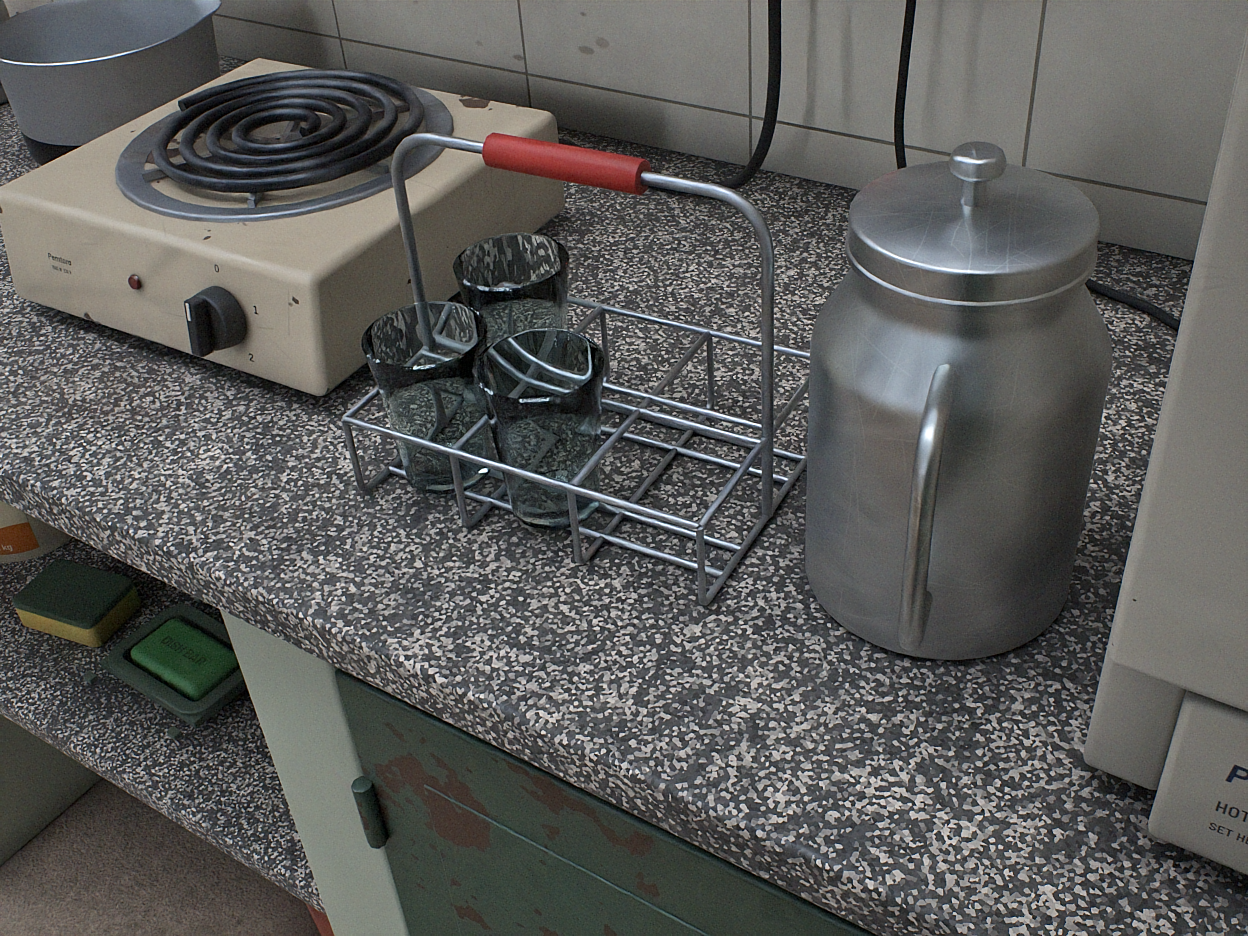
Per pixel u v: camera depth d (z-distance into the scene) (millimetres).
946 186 511
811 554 595
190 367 802
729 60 928
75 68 970
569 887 646
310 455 723
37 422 766
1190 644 417
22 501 736
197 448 735
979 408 489
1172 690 460
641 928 628
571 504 607
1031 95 820
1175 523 396
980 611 549
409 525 669
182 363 807
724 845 526
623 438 716
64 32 1095
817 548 583
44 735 1132
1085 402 501
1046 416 493
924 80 854
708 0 910
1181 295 792
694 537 642
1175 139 786
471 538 658
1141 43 767
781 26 890
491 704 571
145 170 831
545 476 608
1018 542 529
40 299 845
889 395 500
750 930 575
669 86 968
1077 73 797
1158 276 811
